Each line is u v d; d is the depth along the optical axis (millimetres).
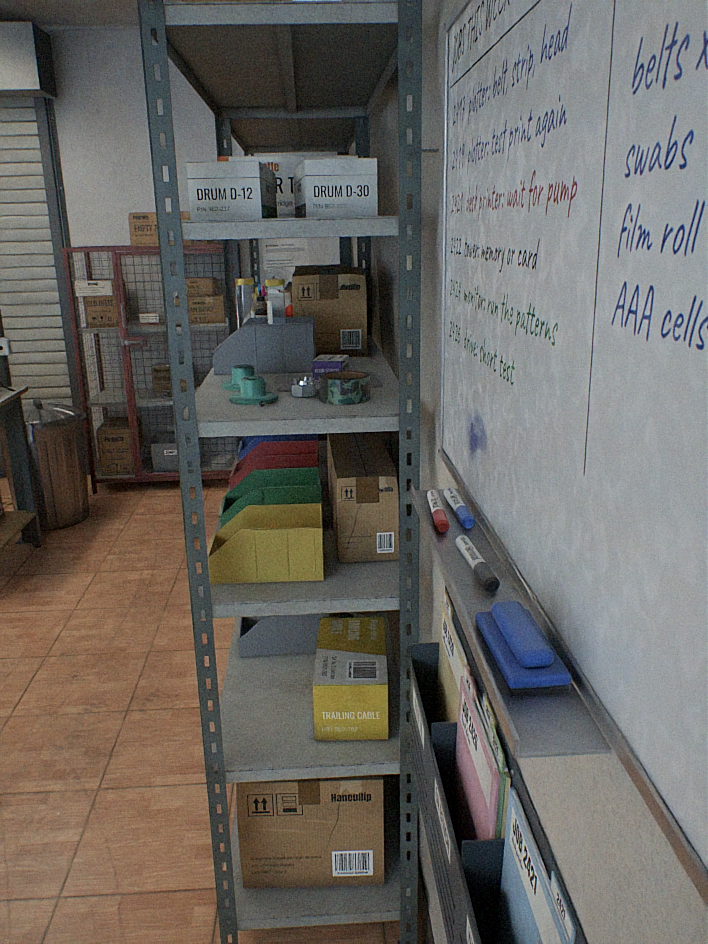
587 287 602
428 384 1524
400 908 1760
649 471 503
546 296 706
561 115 648
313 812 1768
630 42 508
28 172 4851
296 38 1454
